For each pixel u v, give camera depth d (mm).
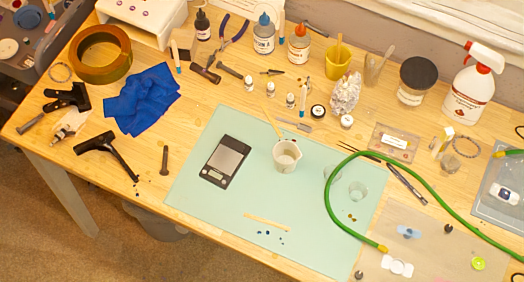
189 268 2203
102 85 1654
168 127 1594
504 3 1431
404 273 1386
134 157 1555
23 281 2183
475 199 1493
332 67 1600
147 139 1578
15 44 1832
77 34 1663
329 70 1621
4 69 1770
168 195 1505
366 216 1477
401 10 1510
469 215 1478
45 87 1652
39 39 1849
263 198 1500
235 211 1485
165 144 1571
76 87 1625
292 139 1573
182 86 1651
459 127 1589
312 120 1601
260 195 1504
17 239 2255
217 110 1614
